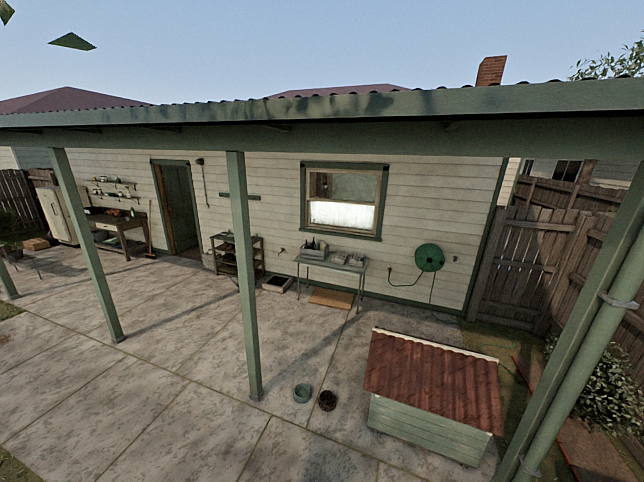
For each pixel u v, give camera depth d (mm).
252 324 2000
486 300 3396
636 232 989
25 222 6593
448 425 1761
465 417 1655
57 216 5383
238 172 1570
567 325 1245
